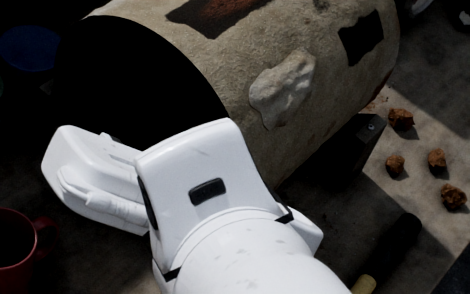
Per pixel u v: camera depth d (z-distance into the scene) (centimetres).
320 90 100.6
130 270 108.2
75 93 107.6
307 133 101.1
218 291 45.9
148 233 54.1
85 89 108.5
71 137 57.3
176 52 89.7
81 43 101.2
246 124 91.1
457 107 142.6
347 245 118.9
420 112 139.6
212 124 51.7
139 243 111.0
